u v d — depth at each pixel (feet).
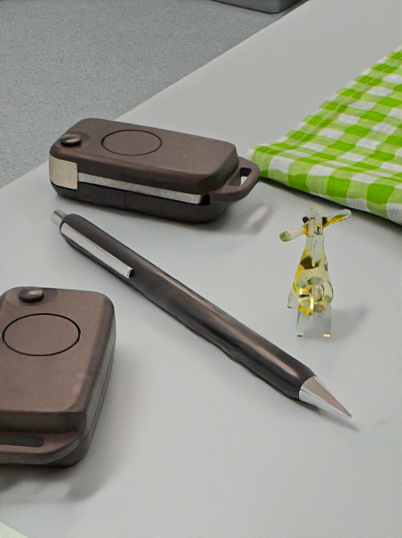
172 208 1.256
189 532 0.902
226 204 1.274
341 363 1.079
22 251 1.221
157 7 10.443
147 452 0.974
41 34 9.884
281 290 1.174
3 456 0.903
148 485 0.942
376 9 1.798
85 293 1.048
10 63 9.390
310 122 1.471
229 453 0.976
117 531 0.900
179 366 1.070
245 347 1.053
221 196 1.237
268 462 0.968
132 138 1.294
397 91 1.550
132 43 9.780
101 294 1.048
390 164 1.382
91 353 0.977
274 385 1.040
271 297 1.164
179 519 0.913
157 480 0.947
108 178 1.261
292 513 0.921
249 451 0.978
